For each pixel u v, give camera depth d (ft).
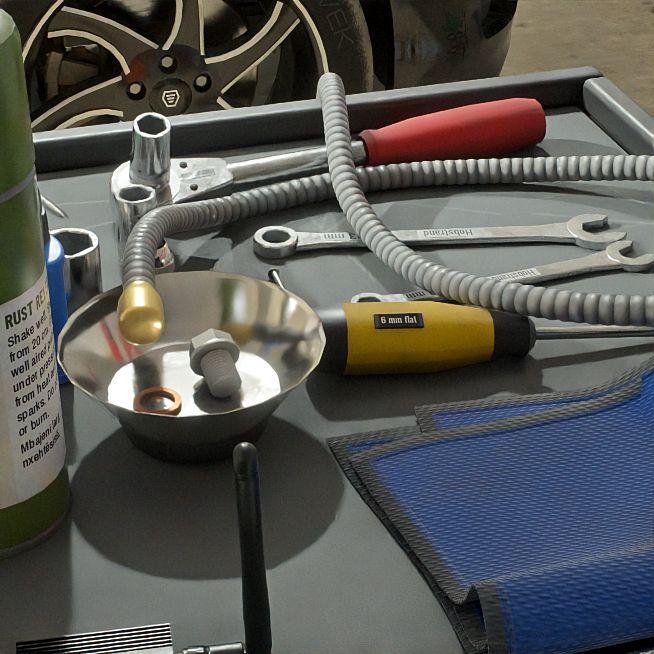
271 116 2.864
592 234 2.557
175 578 1.852
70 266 2.270
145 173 2.527
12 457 1.815
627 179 2.675
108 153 2.799
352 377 2.221
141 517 1.949
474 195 2.709
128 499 1.980
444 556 1.857
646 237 2.583
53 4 7.345
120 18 7.667
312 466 2.041
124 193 2.456
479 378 2.221
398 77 8.286
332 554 1.891
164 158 2.521
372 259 2.514
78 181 2.745
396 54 8.231
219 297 2.185
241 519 1.604
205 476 2.022
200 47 7.824
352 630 1.778
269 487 2.003
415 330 2.175
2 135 1.621
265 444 2.082
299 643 1.759
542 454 2.025
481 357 2.222
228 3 8.005
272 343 2.142
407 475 1.989
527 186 2.740
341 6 7.795
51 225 2.605
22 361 1.766
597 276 2.471
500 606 1.655
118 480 2.013
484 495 1.949
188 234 2.581
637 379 2.143
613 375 2.230
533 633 1.656
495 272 2.480
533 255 2.528
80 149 2.778
